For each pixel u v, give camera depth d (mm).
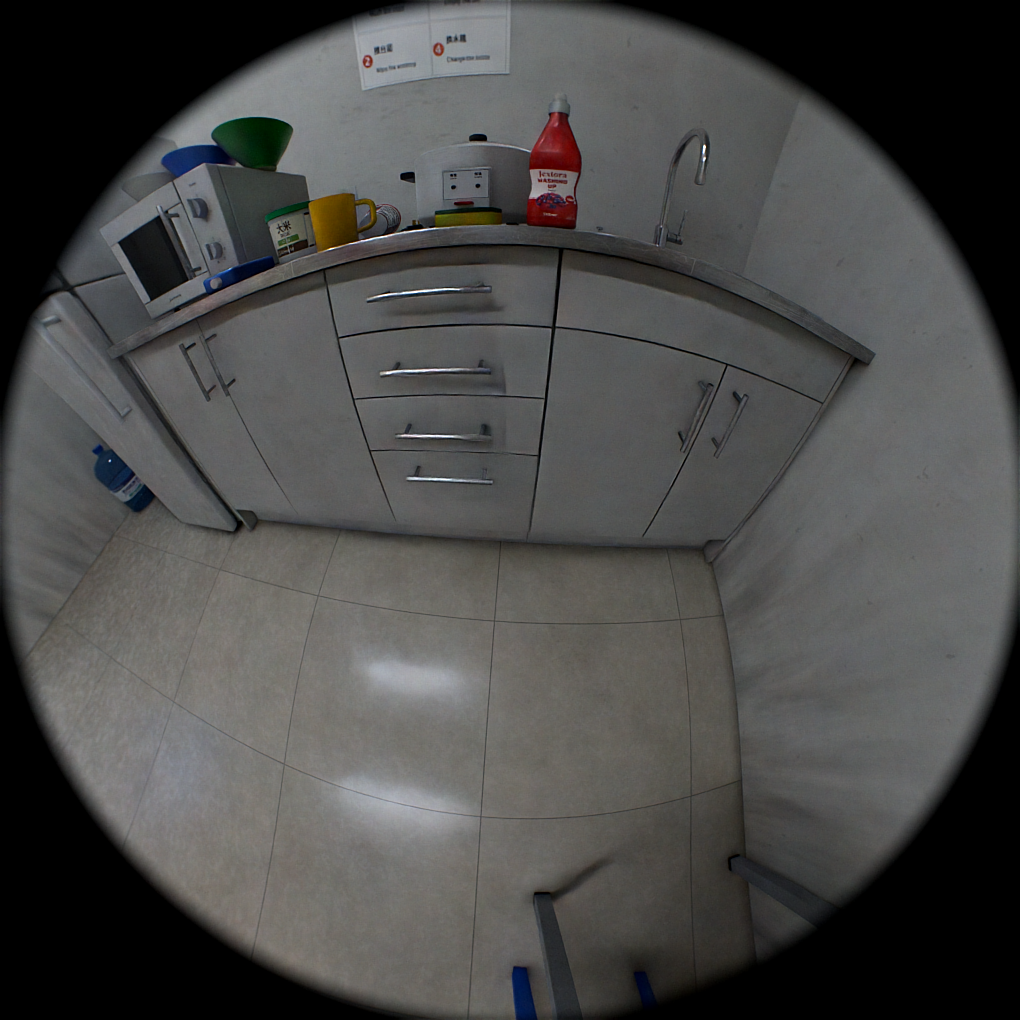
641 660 819
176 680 585
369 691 734
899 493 281
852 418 384
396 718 694
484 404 588
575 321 443
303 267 309
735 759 571
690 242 625
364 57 232
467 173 311
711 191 467
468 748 659
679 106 302
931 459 216
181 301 382
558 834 494
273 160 287
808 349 370
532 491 777
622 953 254
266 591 884
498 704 744
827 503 481
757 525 773
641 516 831
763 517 745
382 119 363
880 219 193
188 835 304
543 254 354
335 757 586
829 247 315
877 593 313
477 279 392
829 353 357
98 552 817
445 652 831
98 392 332
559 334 465
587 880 396
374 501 837
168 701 529
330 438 656
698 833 443
